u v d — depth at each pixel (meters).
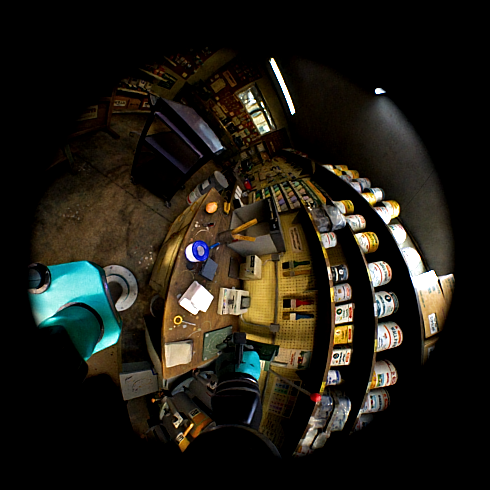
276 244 0.676
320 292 0.490
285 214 0.955
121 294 0.392
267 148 1.838
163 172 0.778
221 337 0.493
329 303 0.321
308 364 0.280
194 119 0.274
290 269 0.707
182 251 0.427
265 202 0.733
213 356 0.379
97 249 0.293
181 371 0.196
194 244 0.413
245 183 1.440
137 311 0.543
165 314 0.279
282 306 0.612
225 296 0.585
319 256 0.500
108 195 0.327
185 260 0.435
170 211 1.102
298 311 0.533
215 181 1.024
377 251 0.272
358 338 0.177
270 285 0.740
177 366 0.199
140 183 0.640
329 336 0.233
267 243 0.684
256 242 0.687
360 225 0.352
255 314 0.686
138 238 0.707
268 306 0.667
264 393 0.239
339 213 0.456
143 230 0.763
